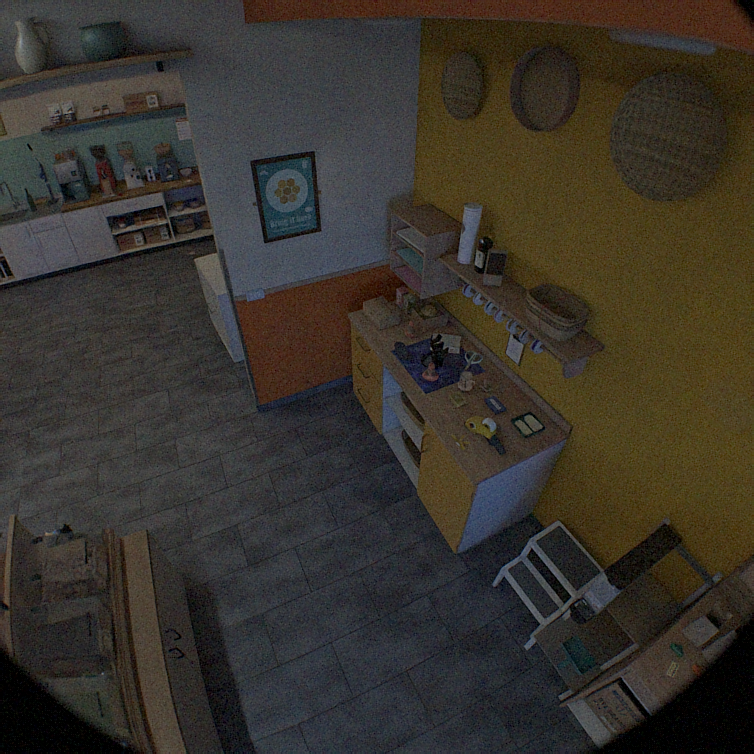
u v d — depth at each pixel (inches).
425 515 108.07
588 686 67.23
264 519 107.66
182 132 219.65
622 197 61.06
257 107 87.97
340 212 110.29
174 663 63.28
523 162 77.41
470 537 93.66
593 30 56.48
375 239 119.69
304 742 69.29
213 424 133.00
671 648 51.54
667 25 15.73
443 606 90.09
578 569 79.91
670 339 59.76
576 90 61.59
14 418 133.68
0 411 136.00
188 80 79.50
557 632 77.46
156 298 191.65
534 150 74.16
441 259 96.37
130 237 219.17
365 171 106.98
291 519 107.67
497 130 81.07
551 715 71.01
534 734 68.43
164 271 211.40
